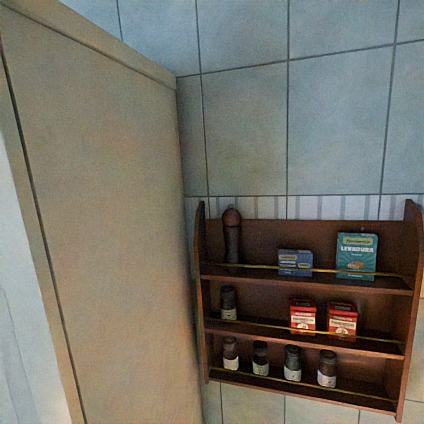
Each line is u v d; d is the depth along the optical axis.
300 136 0.595
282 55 0.566
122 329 0.428
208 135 0.652
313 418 0.773
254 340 0.756
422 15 0.487
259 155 0.630
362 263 0.575
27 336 0.308
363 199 0.591
